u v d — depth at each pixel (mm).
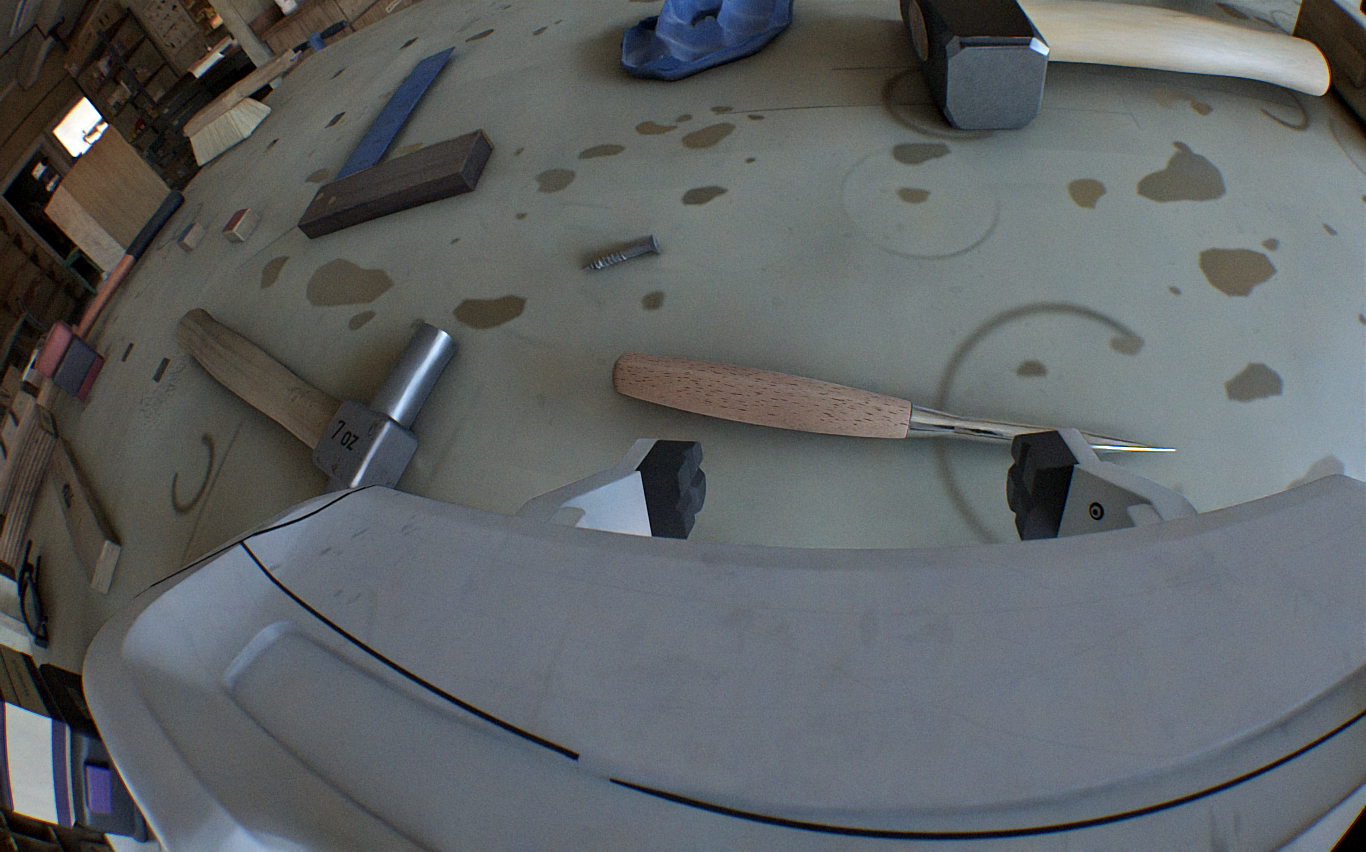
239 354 230
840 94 232
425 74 413
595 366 182
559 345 192
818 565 59
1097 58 171
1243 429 88
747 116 241
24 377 942
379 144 350
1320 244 94
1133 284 130
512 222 247
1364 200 83
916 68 228
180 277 403
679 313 184
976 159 183
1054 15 172
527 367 191
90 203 1818
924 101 212
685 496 112
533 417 177
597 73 317
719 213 208
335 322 250
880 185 191
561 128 287
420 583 64
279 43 1766
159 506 214
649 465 110
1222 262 117
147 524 209
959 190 177
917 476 126
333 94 540
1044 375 128
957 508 117
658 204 222
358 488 92
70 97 4233
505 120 317
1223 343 104
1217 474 86
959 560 53
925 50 200
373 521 80
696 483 118
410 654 50
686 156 236
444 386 198
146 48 3318
